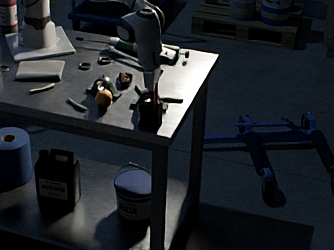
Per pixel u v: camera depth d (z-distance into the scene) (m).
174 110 2.572
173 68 2.858
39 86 2.699
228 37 5.127
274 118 4.195
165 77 2.789
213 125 4.106
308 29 5.358
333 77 4.681
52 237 2.955
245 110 4.265
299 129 3.870
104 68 2.841
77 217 3.077
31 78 2.732
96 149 3.857
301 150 3.906
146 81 2.351
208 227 3.319
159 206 2.633
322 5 5.482
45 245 3.170
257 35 5.218
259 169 3.587
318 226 3.338
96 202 3.173
